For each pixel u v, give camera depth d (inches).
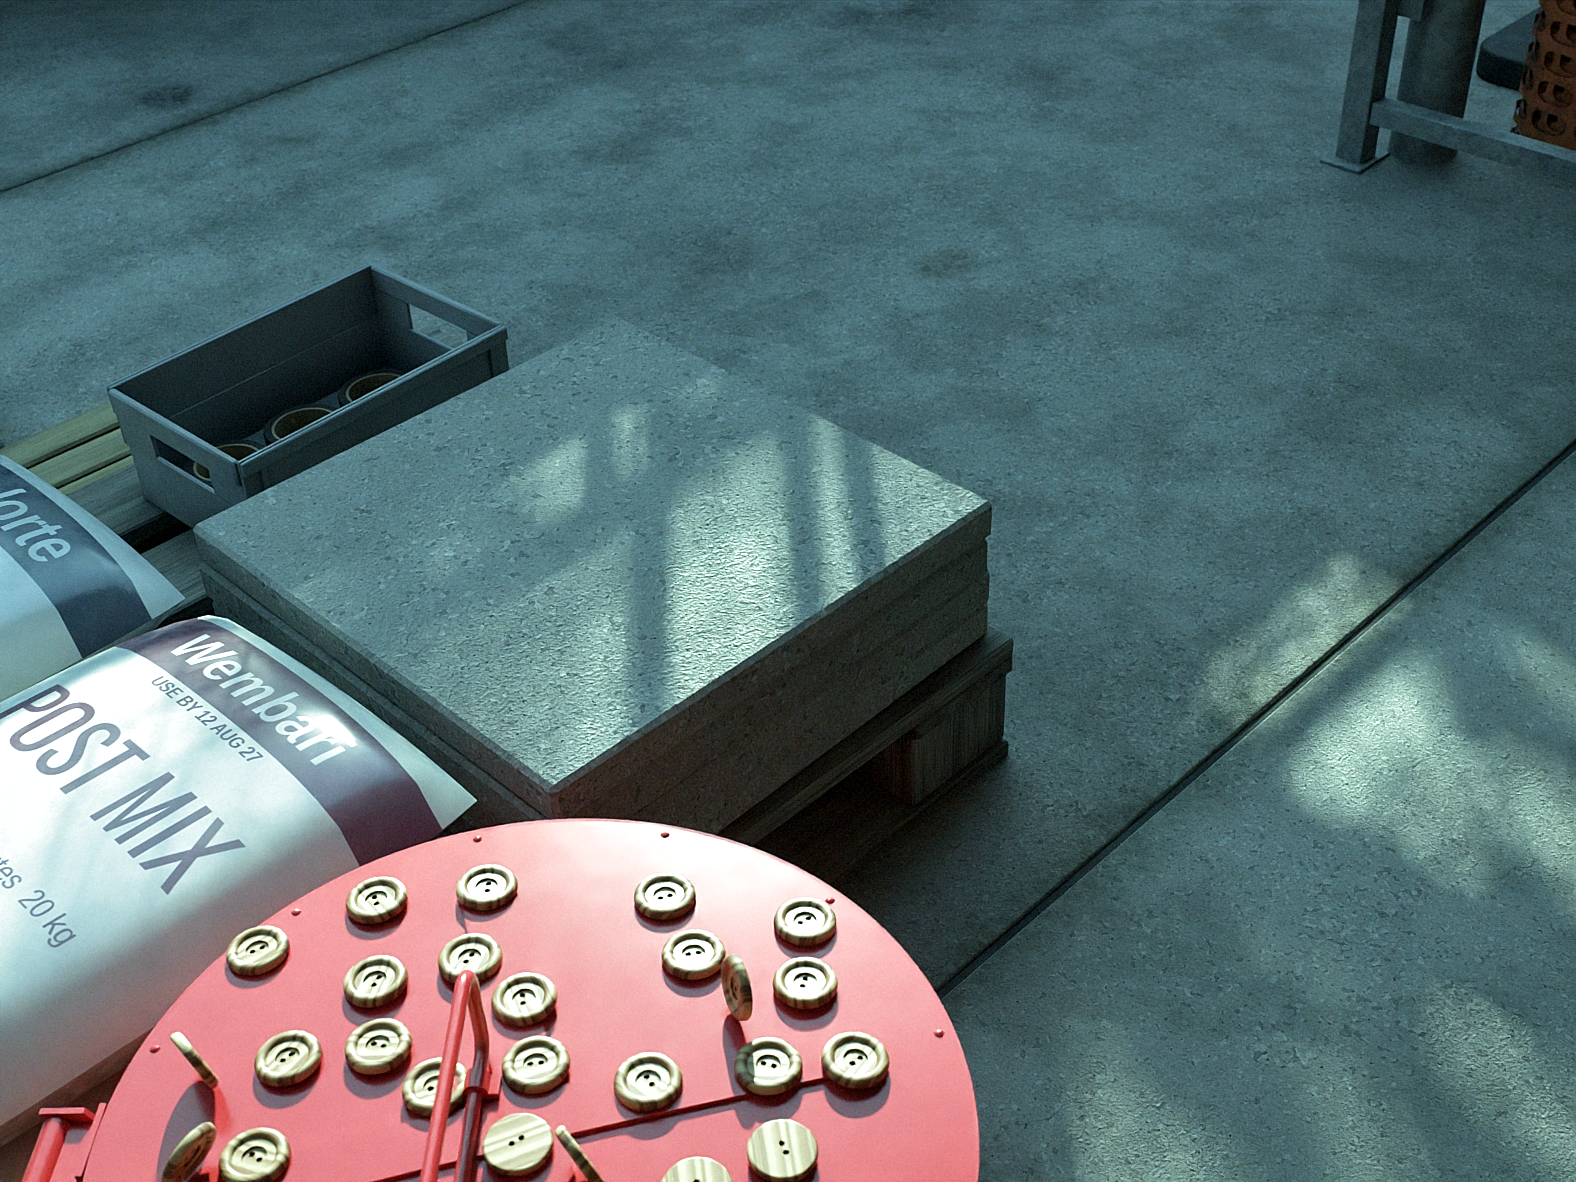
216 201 102.45
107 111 112.76
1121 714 66.80
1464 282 90.35
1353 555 73.64
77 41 121.97
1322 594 71.78
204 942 43.61
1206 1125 53.02
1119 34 116.40
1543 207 96.16
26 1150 43.27
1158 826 62.36
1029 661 69.29
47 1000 41.64
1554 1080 53.79
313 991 34.89
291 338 72.92
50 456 75.65
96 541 56.35
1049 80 111.22
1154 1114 53.37
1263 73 110.87
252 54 119.08
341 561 57.50
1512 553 73.36
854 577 55.91
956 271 93.09
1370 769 64.12
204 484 66.42
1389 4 95.47
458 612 55.28
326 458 66.31
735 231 97.37
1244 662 68.80
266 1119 32.61
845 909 36.15
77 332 91.51
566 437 62.54
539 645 53.92
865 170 102.51
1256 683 67.85
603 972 34.90
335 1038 33.94
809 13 121.10
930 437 81.38
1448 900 59.32
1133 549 74.48
